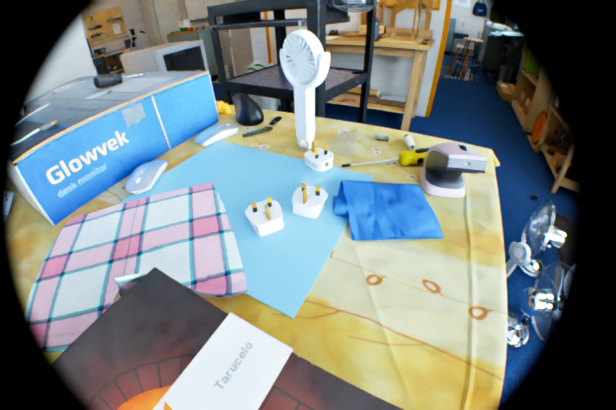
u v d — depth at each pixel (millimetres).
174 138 579
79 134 391
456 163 326
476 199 380
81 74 1321
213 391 164
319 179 444
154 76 634
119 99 476
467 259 295
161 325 204
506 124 2422
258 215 347
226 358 182
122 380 168
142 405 155
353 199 366
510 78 3827
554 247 944
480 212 356
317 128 620
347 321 250
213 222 369
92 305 270
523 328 842
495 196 382
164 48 1620
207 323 205
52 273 307
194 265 310
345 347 230
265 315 260
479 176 428
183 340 194
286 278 291
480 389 186
